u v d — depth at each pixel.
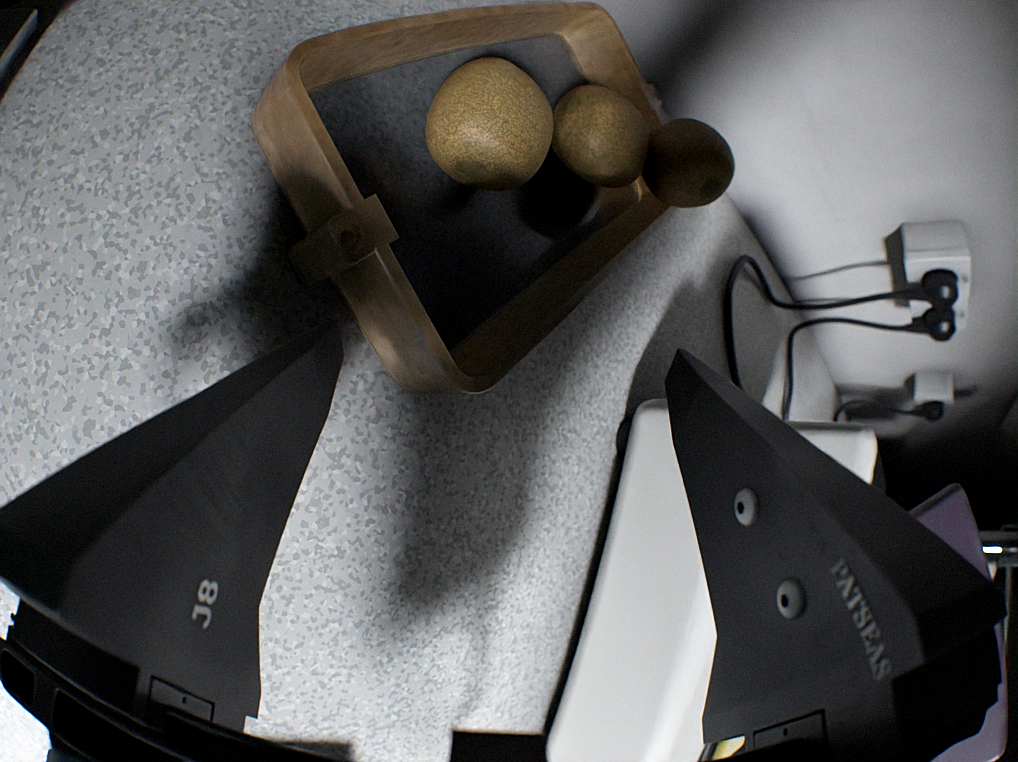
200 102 0.114
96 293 0.099
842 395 0.742
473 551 0.189
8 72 0.057
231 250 0.127
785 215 0.380
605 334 0.246
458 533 0.184
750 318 0.391
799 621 0.056
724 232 0.358
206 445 0.057
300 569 0.141
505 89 0.146
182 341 0.118
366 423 0.159
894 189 0.286
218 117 0.119
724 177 0.203
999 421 0.582
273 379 0.073
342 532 0.152
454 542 0.183
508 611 0.202
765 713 0.059
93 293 0.098
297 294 0.143
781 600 0.059
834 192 0.325
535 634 0.213
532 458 0.211
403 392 0.169
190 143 0.114
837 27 0.183
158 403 0.113
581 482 0.233
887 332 0.495
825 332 0.558
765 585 0.066
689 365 0.095
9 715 0.053
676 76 0.279
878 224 0.334
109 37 0.084
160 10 0.095
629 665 0.191
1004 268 0.280
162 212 0.111
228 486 0.064
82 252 0.094
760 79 0.253
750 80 0.257
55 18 0.064
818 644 0.051
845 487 0.058
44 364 0.088
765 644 0.064
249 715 0.068
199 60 0.110
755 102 0.274
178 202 0.114
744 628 0.070
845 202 0.330
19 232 0.078
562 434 0.224
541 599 0.216
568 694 0.206
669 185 0.210
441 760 0.174
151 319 0.111
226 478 0.063
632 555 0.212
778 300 0.427
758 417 0.076
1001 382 0.464
